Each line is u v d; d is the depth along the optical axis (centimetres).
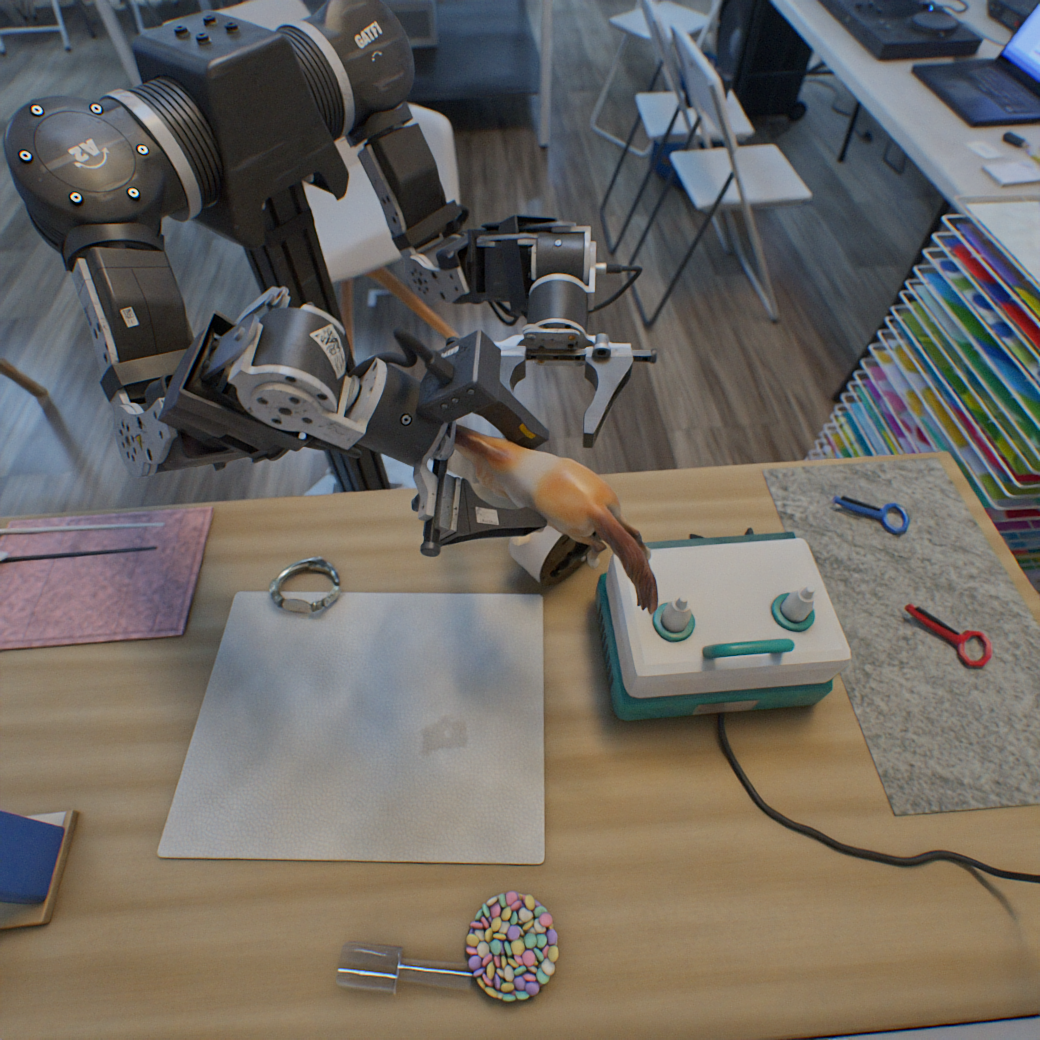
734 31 297.0
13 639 69.3
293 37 58.8
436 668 66.7
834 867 55.9
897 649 67.2
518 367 55.7
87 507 180.2
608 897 54.9
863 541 75.0
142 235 51.3
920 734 62.2
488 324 223.4
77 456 191.3
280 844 57.4
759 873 55.7
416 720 63.6
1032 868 55.6
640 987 51.3
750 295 230.6
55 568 74.4
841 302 227.5
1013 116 145.3
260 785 60.3
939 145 141.7
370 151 67.9
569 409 199.0
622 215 262.5
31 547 76.1
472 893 55.2
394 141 67.2
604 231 254.0
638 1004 50.6
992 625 68.6
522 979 50.2
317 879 56.0
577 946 52.9
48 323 228.1
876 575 72.4
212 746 62.4
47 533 77.3
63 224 49.6
